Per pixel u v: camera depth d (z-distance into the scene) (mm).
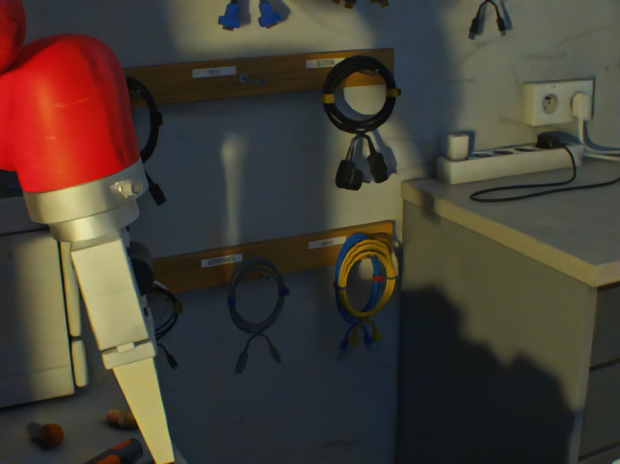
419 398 1678
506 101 1691
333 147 1552
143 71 1348
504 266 1383
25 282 883
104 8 1318
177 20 1372
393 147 1606
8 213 858
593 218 1395
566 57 1729
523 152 1658
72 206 527
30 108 509
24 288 884
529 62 1691
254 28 1431
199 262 1474
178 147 1429
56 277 896
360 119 1561
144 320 551
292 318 1607
